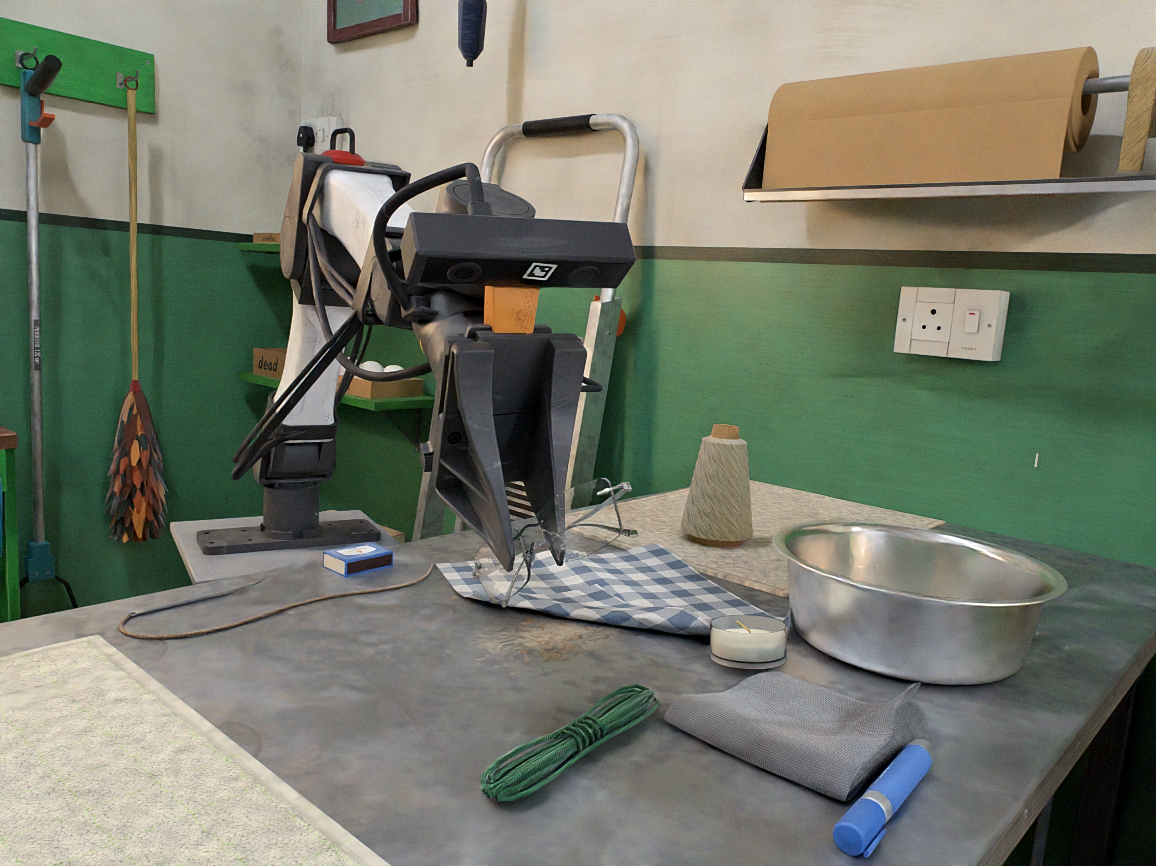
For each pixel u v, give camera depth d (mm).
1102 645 745
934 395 1162
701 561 891
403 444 1945
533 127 1561
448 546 898
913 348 1140
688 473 1436
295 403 680
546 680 603
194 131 1943
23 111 1635
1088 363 1040
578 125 1493
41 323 1780
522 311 492
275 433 912
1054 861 1105
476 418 477
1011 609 620
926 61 1138
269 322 2144
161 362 1968
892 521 1125
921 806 479
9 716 499
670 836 437
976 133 976
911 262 1169
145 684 548
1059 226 1049
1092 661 707
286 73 2079
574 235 476
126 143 1845
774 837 442
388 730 521
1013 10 1066
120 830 405
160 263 1933
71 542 1887
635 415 1501
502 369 495
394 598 740
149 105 1852
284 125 2095
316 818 424
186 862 386
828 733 539
